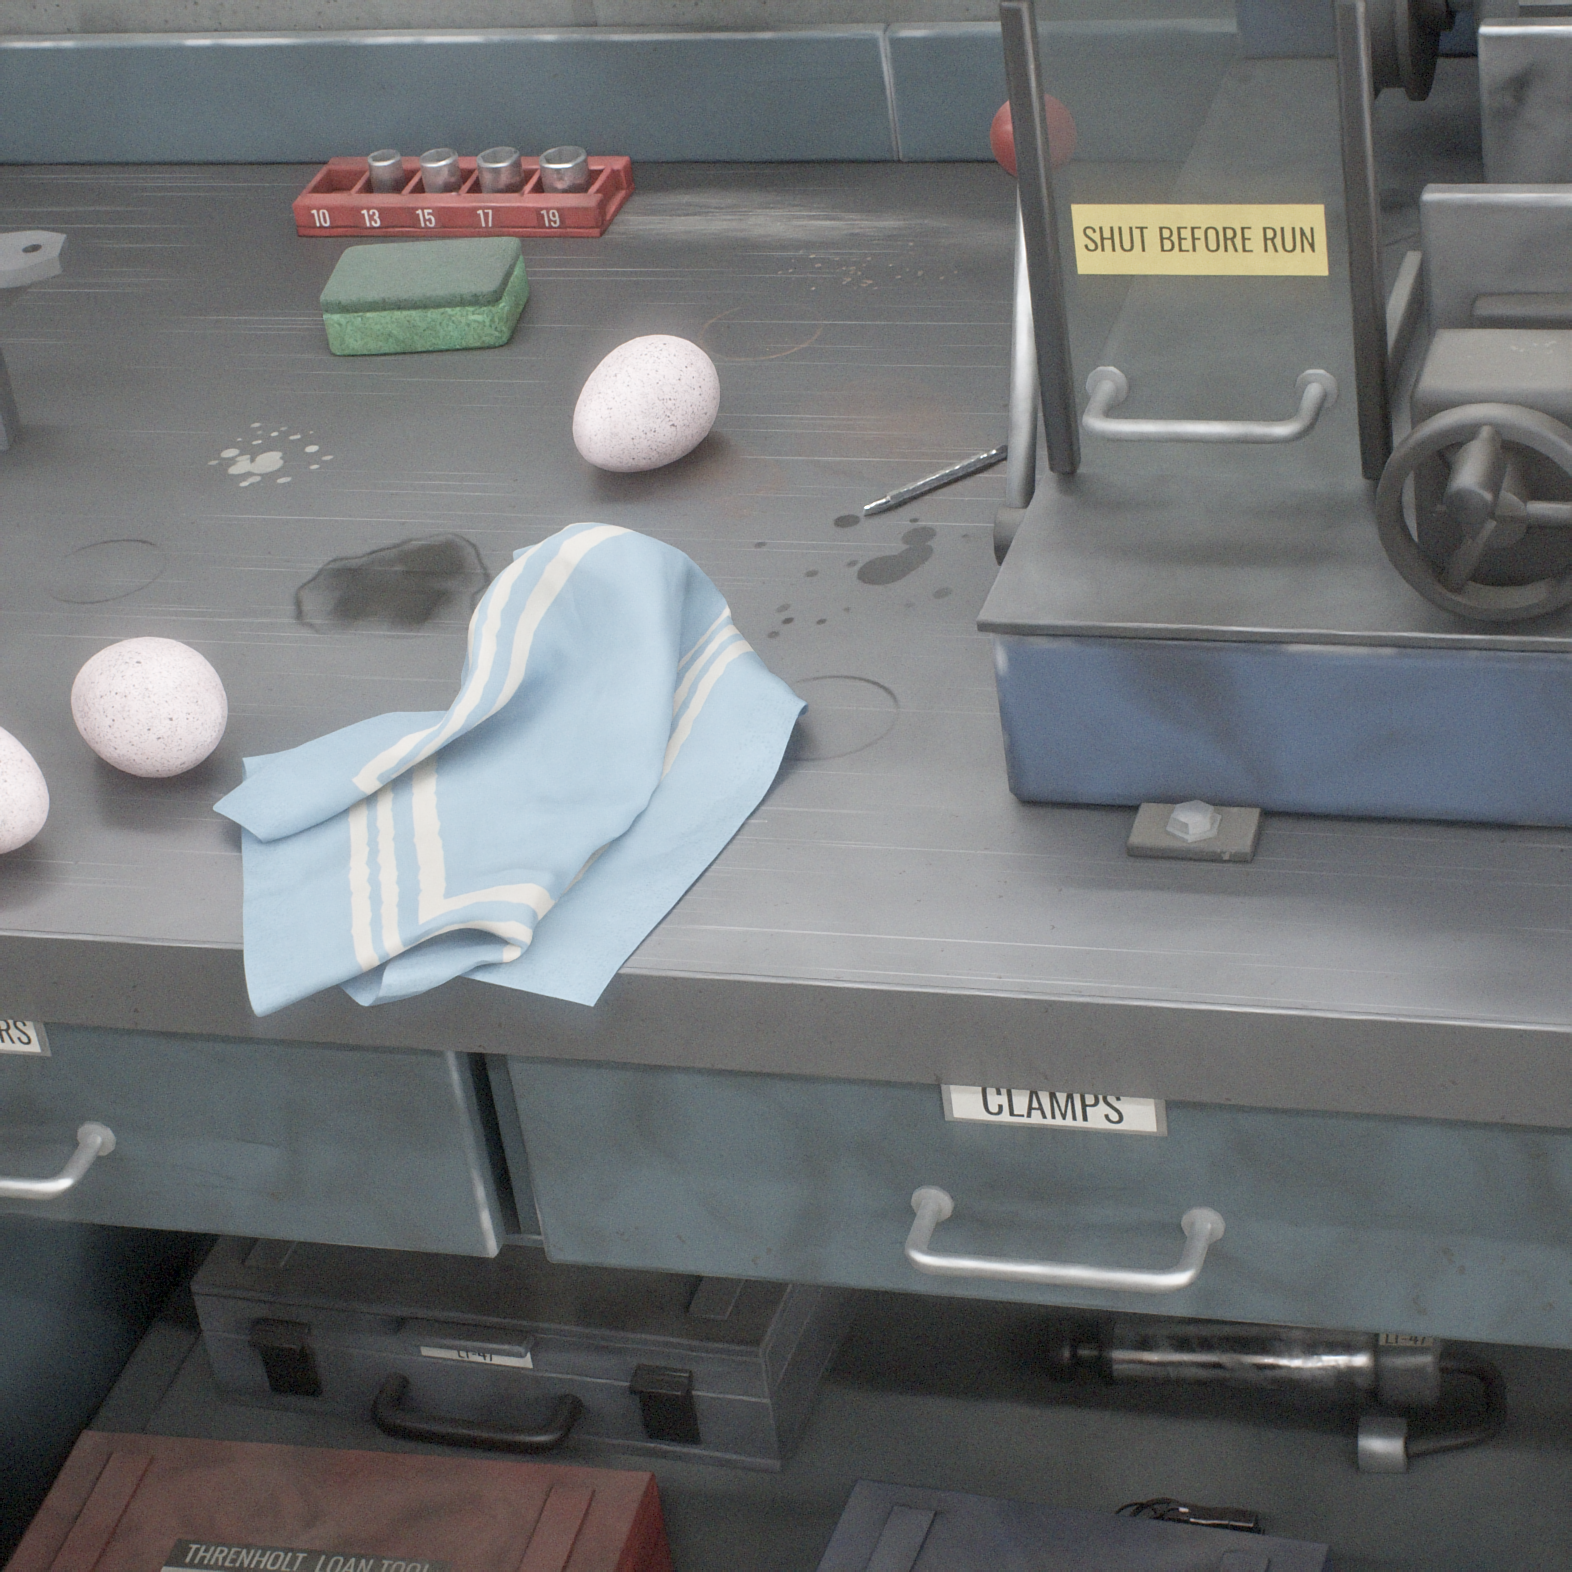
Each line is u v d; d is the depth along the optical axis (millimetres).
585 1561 2146
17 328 2144
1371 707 1554
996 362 1960
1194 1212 1581
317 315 2108
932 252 2073
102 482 1979
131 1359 2508
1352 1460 2271
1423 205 1580
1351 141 1543
